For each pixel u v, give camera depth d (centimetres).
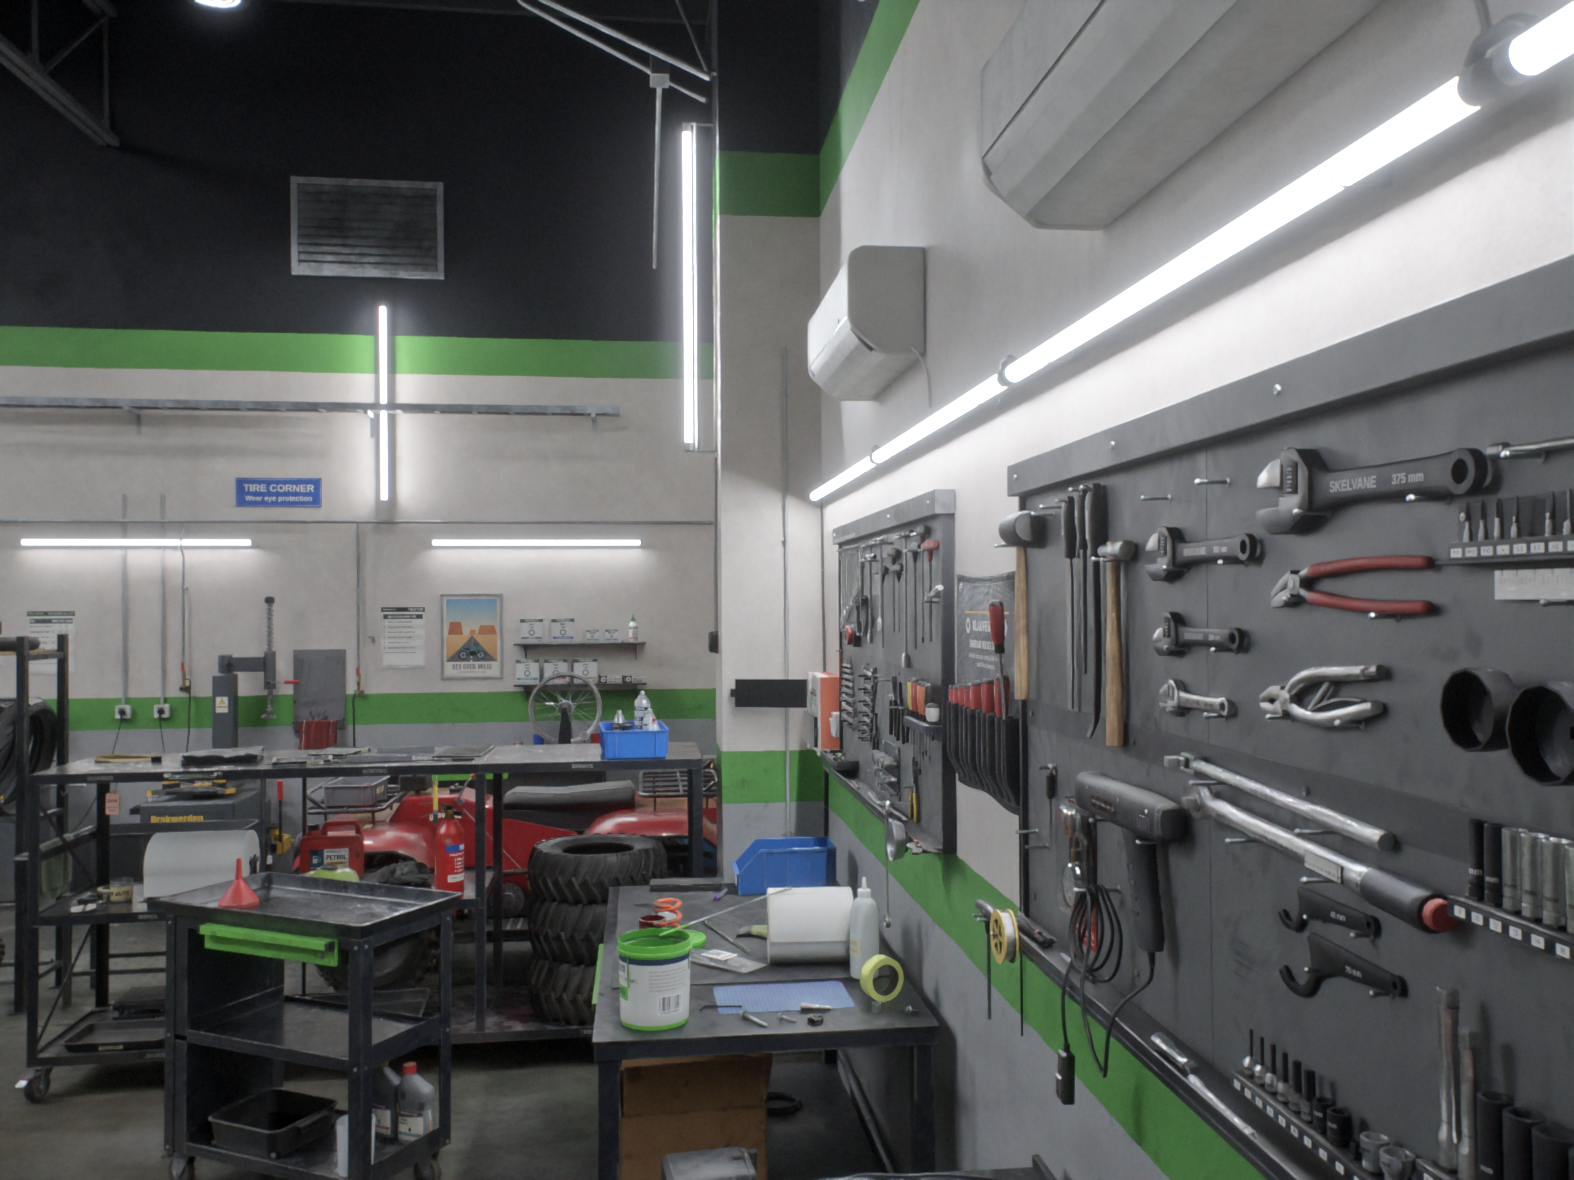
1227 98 151.8
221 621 857.1
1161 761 176.4
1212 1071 160.3
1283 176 147.5
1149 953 173.4
